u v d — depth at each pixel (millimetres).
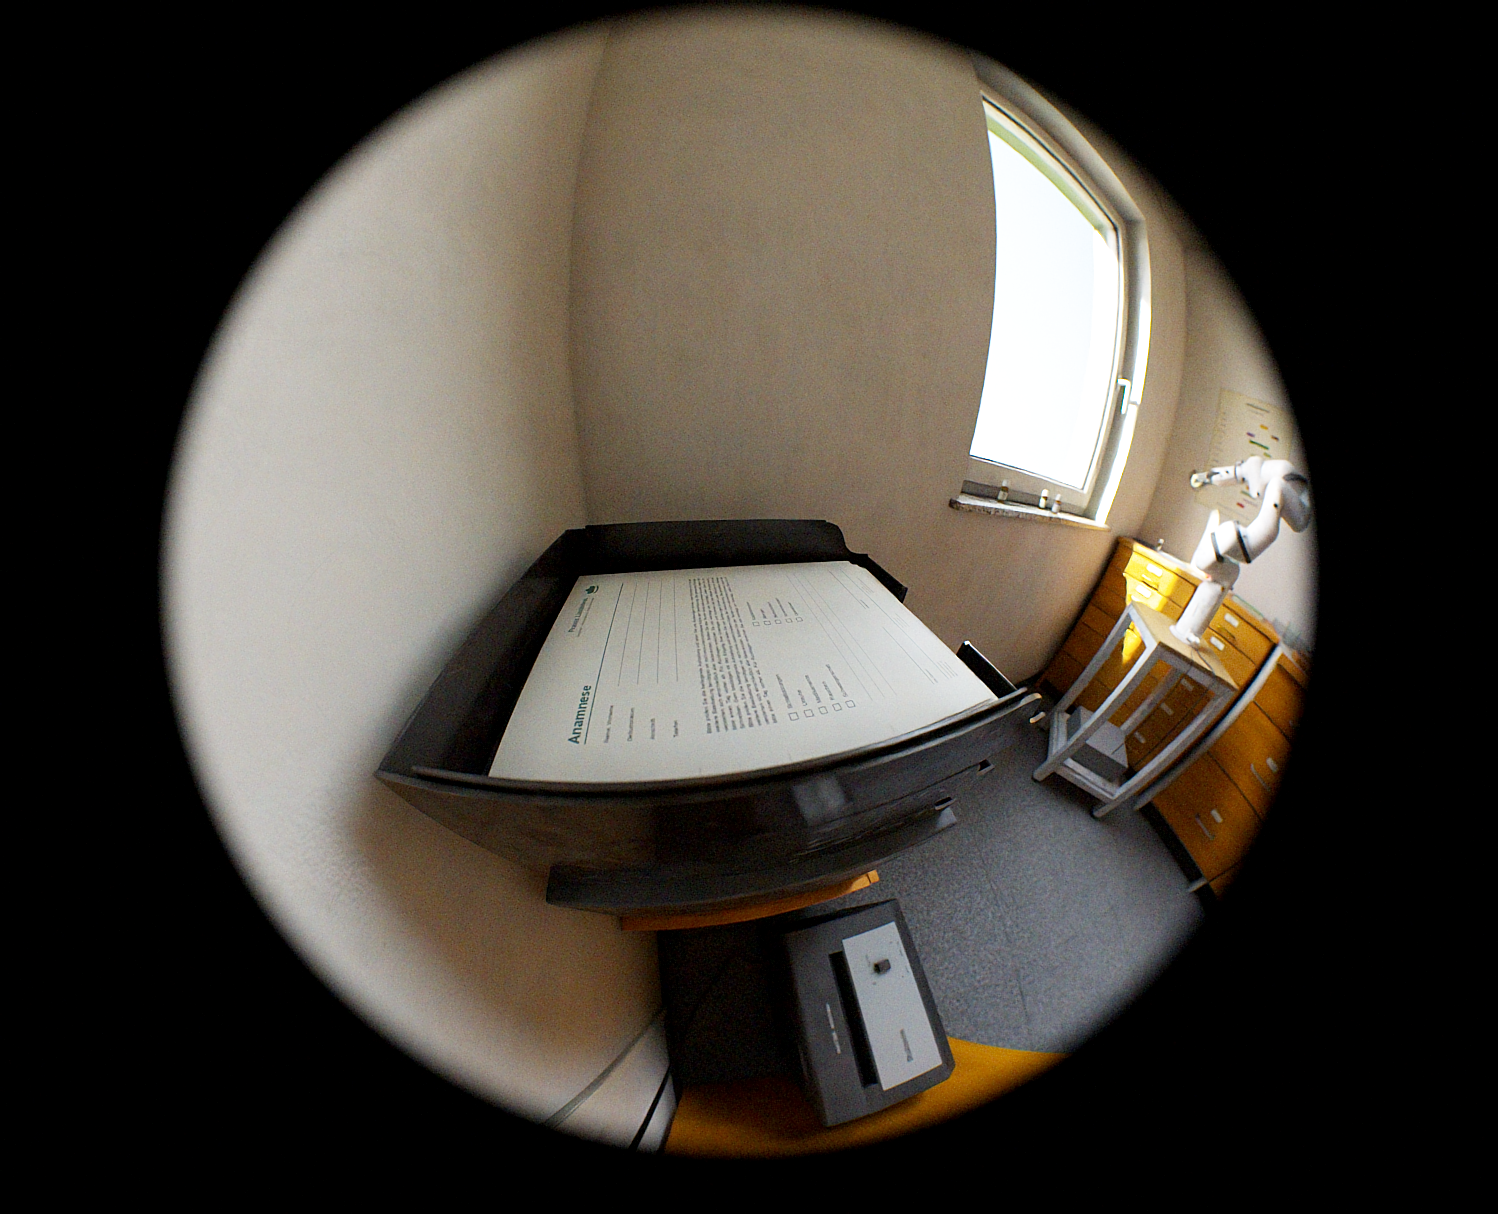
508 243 133
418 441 114
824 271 307
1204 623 306
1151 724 540
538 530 279
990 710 96
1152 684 571
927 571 629
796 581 279
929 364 394
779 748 130
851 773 82
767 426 421
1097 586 927
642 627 208
